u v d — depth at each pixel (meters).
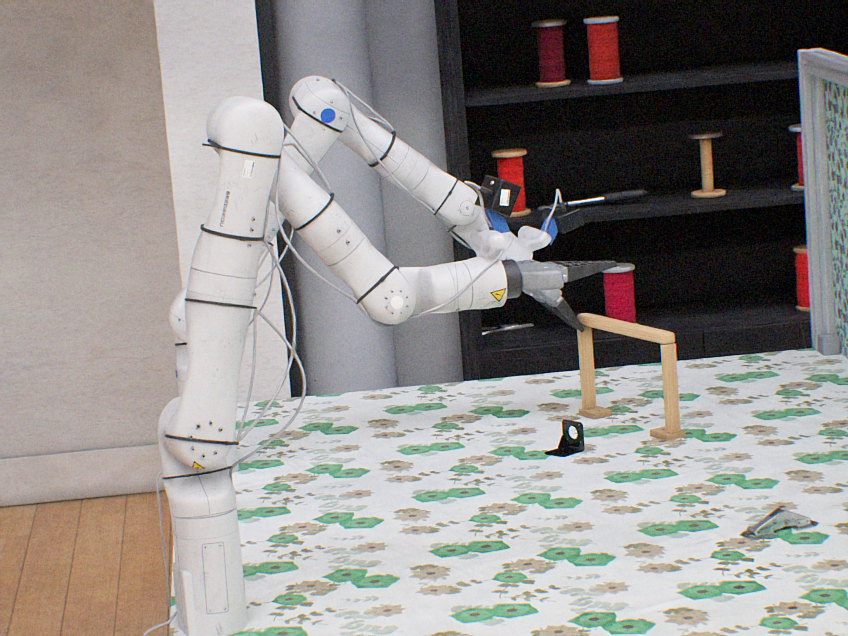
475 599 3.440
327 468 4.230
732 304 5.871
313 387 5.644
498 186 3.424
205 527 3.338
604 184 5.890
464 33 5.792
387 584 3.543
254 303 5.505
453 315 5.929
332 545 3.763
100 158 6.851
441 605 3.426
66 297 6.917
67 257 6.896
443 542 3.731
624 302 5.652
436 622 3.353
